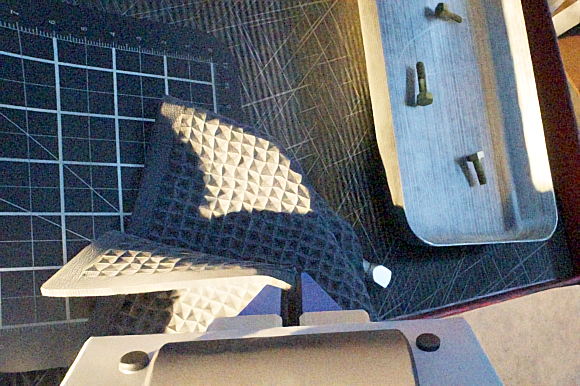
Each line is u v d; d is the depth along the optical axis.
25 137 0.237
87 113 0.253
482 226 0.382
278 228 0.272
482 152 0.375
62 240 0.239
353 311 0.152
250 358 0.094
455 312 0.329
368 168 0.349
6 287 0.224
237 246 0.268
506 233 0.394
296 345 0.099
